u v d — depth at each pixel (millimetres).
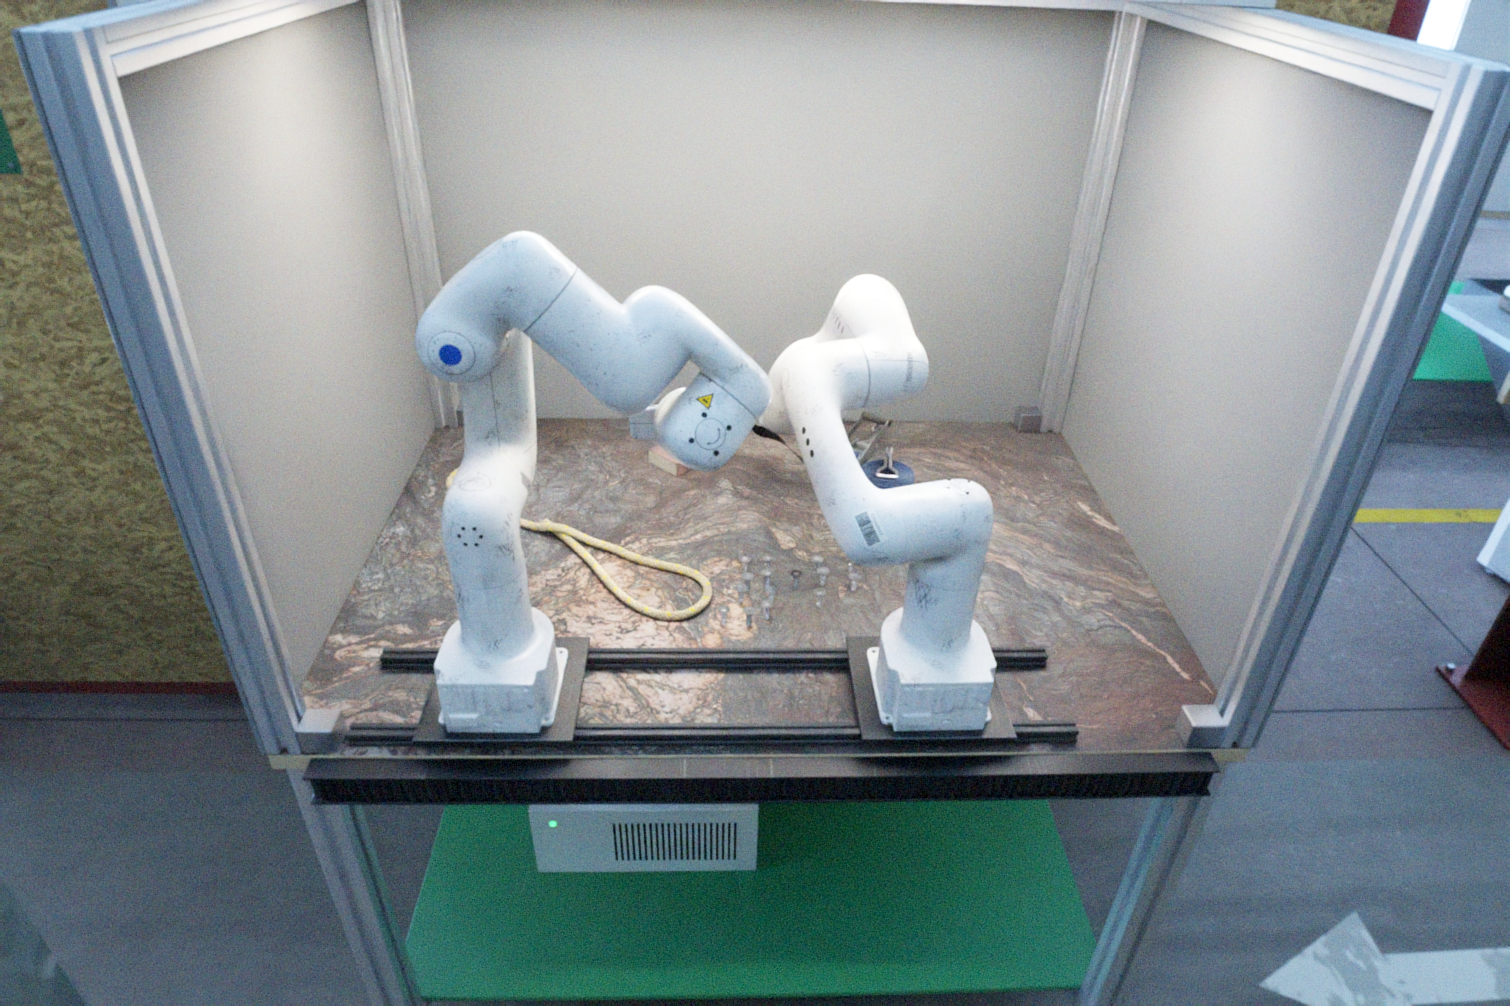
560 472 1610
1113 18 1434
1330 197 981
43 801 2012
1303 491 964
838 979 1497
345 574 1310
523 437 1072
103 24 711
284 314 1118
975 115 1508
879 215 1589
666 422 933
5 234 1605
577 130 1499
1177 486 1320
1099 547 1470
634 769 1081
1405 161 869
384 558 1394
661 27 1424
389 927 1322
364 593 1325
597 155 1521
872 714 1123
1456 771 2199
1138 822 2060
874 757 1106
